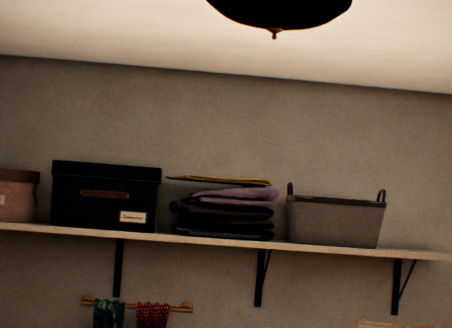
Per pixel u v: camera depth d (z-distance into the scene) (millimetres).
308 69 3188
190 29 2625
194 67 3341
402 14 2223
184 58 3153
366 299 3459
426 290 3482
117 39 2874
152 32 2714
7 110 3355
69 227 3069
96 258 3370
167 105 3410
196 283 3401
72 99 3378
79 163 3098
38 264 3349
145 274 3385
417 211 3487
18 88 3361
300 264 3439
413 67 2973
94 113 3384
